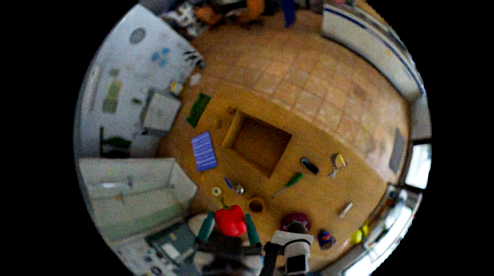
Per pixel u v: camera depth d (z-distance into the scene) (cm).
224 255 6.3
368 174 34.3
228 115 61.6
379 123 85.1
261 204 47.0
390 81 61.6
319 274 57.7
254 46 158.1
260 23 150.6
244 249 9.0
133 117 125.7
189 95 193.2
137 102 114.8
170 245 69.1
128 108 106.9
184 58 159.2
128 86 86.6
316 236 39.2
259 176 53.4
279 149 51.2
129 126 123.0
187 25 172.3
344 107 108.8
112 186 51.8
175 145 193.7
